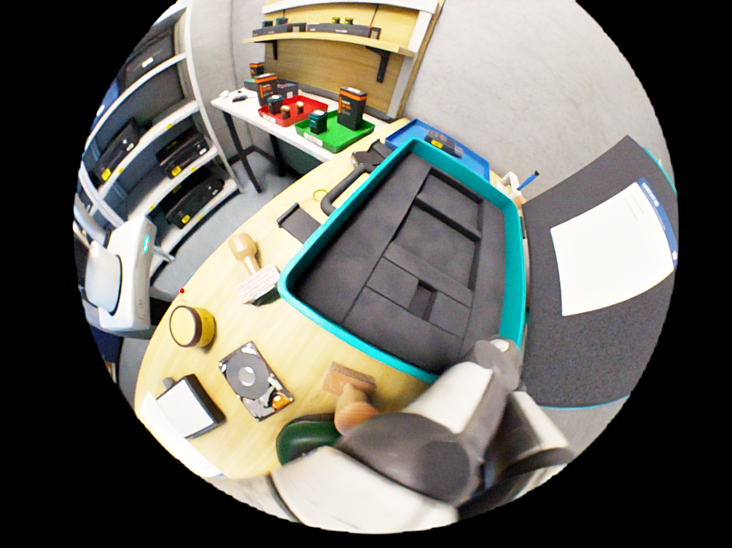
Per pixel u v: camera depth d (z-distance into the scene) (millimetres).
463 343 159
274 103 473
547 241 187
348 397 98
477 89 406
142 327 107
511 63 277
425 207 268
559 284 137
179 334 100
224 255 200
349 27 322
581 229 135
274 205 265
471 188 325
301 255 137
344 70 555
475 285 205
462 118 509
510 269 224
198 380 98
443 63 395
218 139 1065
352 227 203
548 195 222
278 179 1404
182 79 411
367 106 662
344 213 183
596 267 95
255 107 537
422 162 323
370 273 179
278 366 153
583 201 143
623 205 70
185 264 808
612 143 177
